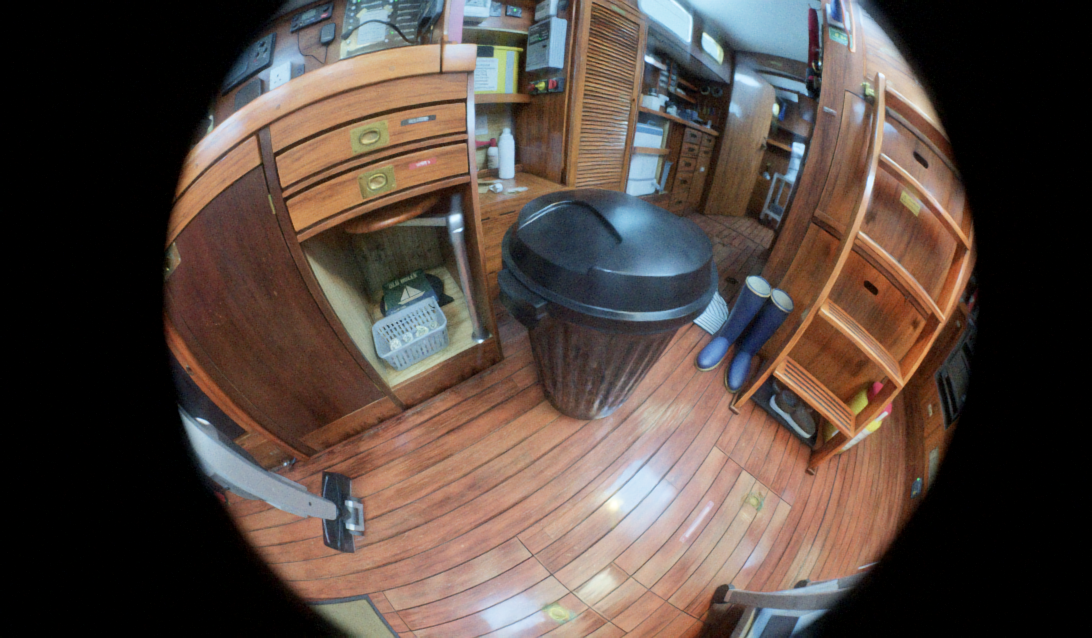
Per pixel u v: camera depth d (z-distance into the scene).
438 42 0.353
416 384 0.653
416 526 0.392
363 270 0.853
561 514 0.498
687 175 1.865
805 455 0.542
